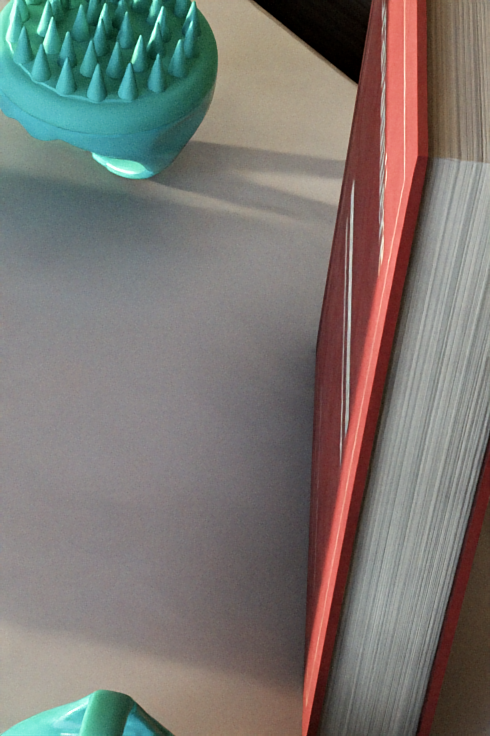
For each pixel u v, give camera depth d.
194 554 0.649
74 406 0.689
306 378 0.702
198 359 0.706
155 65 0.715
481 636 0.633
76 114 0.714
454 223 0.458
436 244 0.463
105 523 0.656
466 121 0.455
